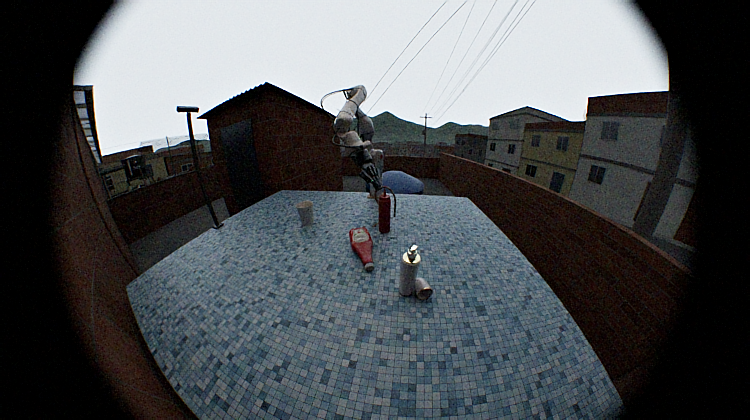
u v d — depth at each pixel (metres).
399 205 0.964
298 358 0.217
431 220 0.775
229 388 0.118
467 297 0.351
